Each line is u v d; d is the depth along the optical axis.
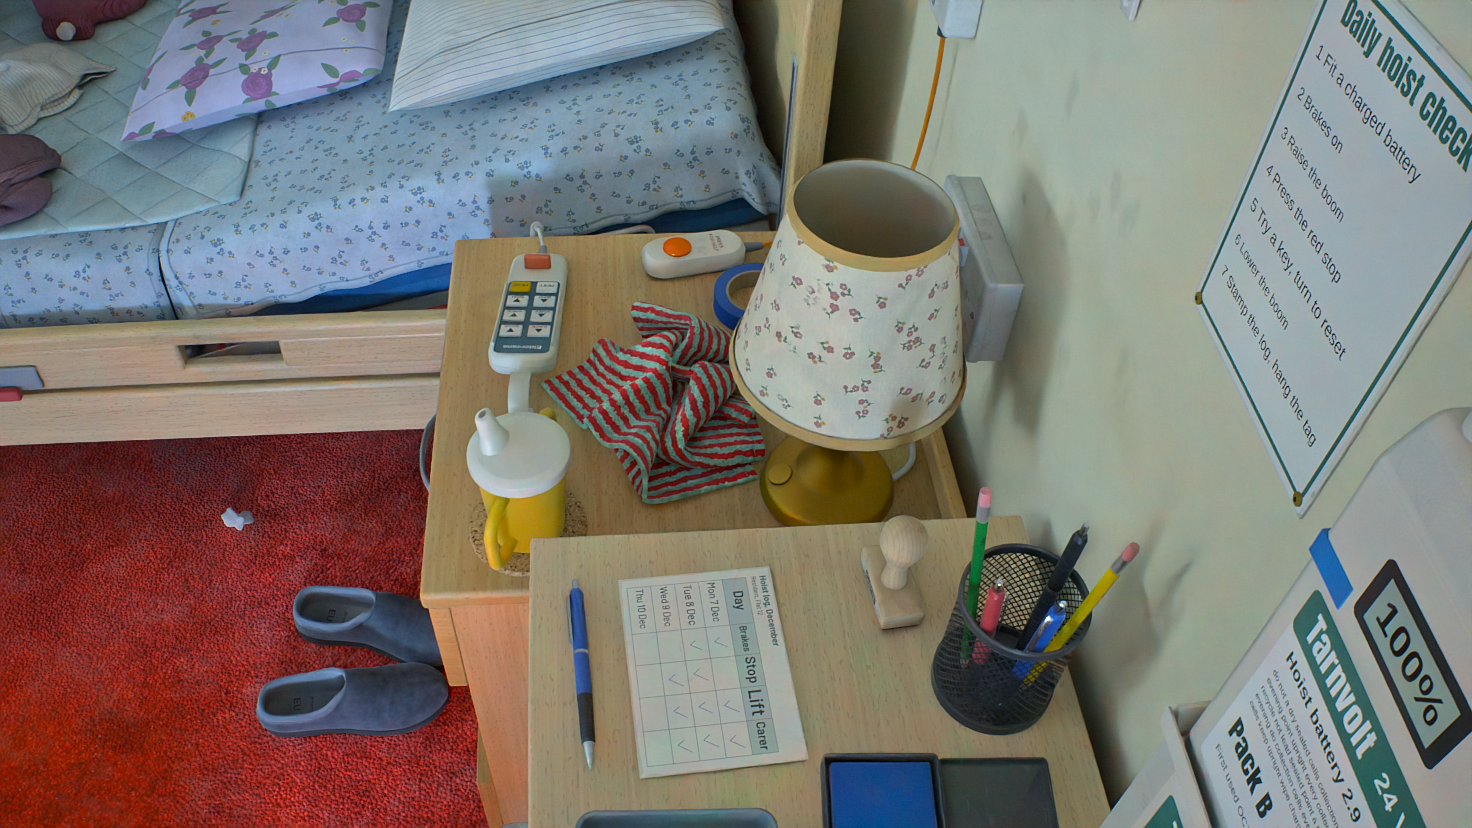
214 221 1.382
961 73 1.027
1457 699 0.311
